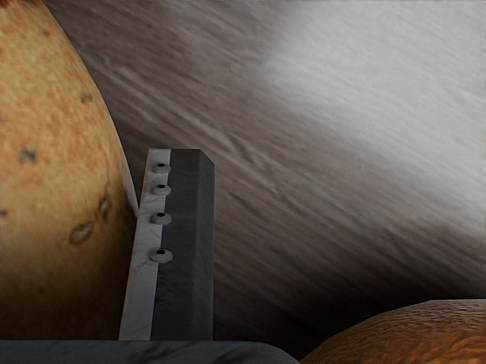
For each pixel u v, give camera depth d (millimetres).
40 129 129
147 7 168
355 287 177
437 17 170
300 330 178
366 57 170
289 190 174
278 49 170
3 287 126
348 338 145
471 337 131
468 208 175
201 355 83
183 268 115
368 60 171
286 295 177
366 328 146
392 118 172
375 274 177
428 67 171
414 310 147
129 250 141
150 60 170
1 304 126
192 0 168
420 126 173
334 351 142
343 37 170
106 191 137
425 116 172
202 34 169
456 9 170
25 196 127
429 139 173
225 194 174
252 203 174
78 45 169
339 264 176
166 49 169
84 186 133
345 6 169
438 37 170
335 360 139
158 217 124
